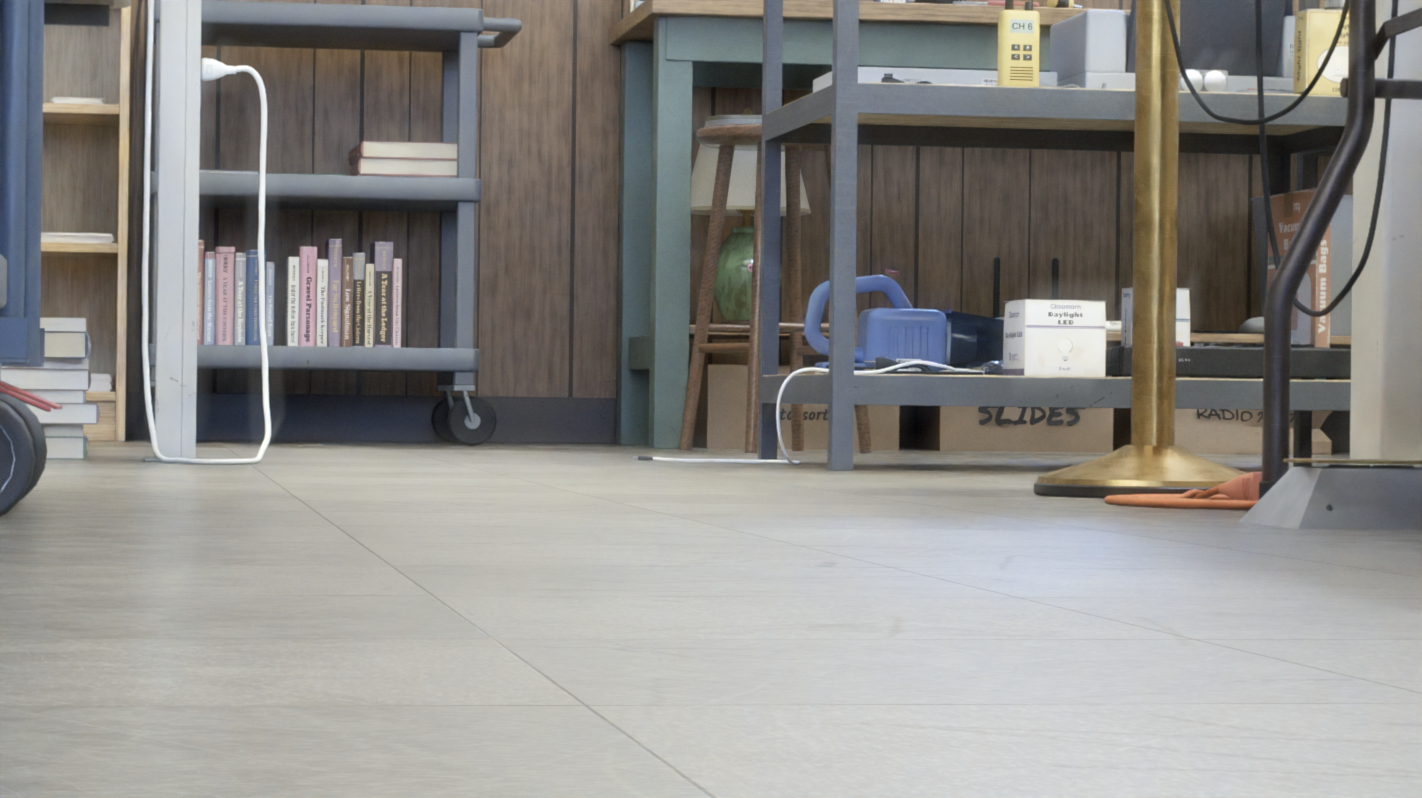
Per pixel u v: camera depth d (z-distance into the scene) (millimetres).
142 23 7201
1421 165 3526
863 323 5365
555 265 7347
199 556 2103
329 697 1139
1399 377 3523
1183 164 7578
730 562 2112
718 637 1448
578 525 2687
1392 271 3521
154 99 7206
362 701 1126
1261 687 1226
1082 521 2921
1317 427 7098
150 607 1601
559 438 7347
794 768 938
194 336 4902
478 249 7320
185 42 4899
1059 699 1166
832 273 4898
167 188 4895
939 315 5346
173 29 4896
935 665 1310
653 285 6807
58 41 7167
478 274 7320
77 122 7099
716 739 1015
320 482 3885
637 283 7261
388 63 7287
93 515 2770
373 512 2923
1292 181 7620
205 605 1621
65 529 2484
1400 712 1133
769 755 971
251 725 1040
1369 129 3150
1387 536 2668
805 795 874
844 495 3624
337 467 4684
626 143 7256
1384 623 1597
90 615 1538
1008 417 6975
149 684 1180
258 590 1749
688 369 6794
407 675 1232
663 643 1409
